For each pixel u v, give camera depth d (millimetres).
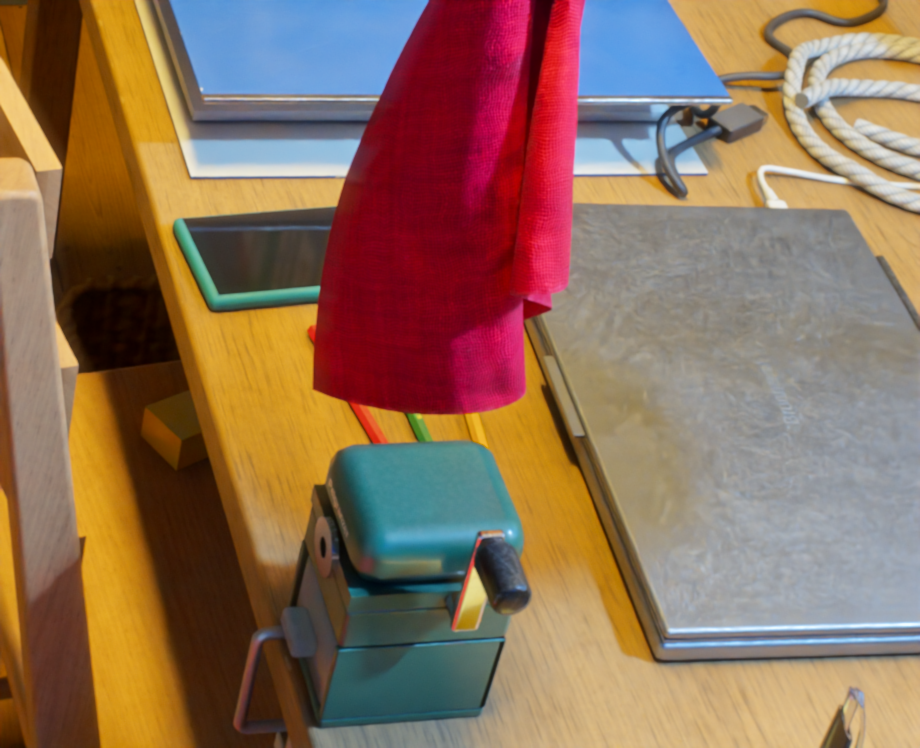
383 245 785
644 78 1316
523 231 751
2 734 1872
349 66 1276
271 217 1228
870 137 1401
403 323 783
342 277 815
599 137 1357
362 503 913
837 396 1160
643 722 991
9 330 1028
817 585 1045
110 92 1344
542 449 1126
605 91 1297
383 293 789
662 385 1144
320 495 953
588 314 1182
